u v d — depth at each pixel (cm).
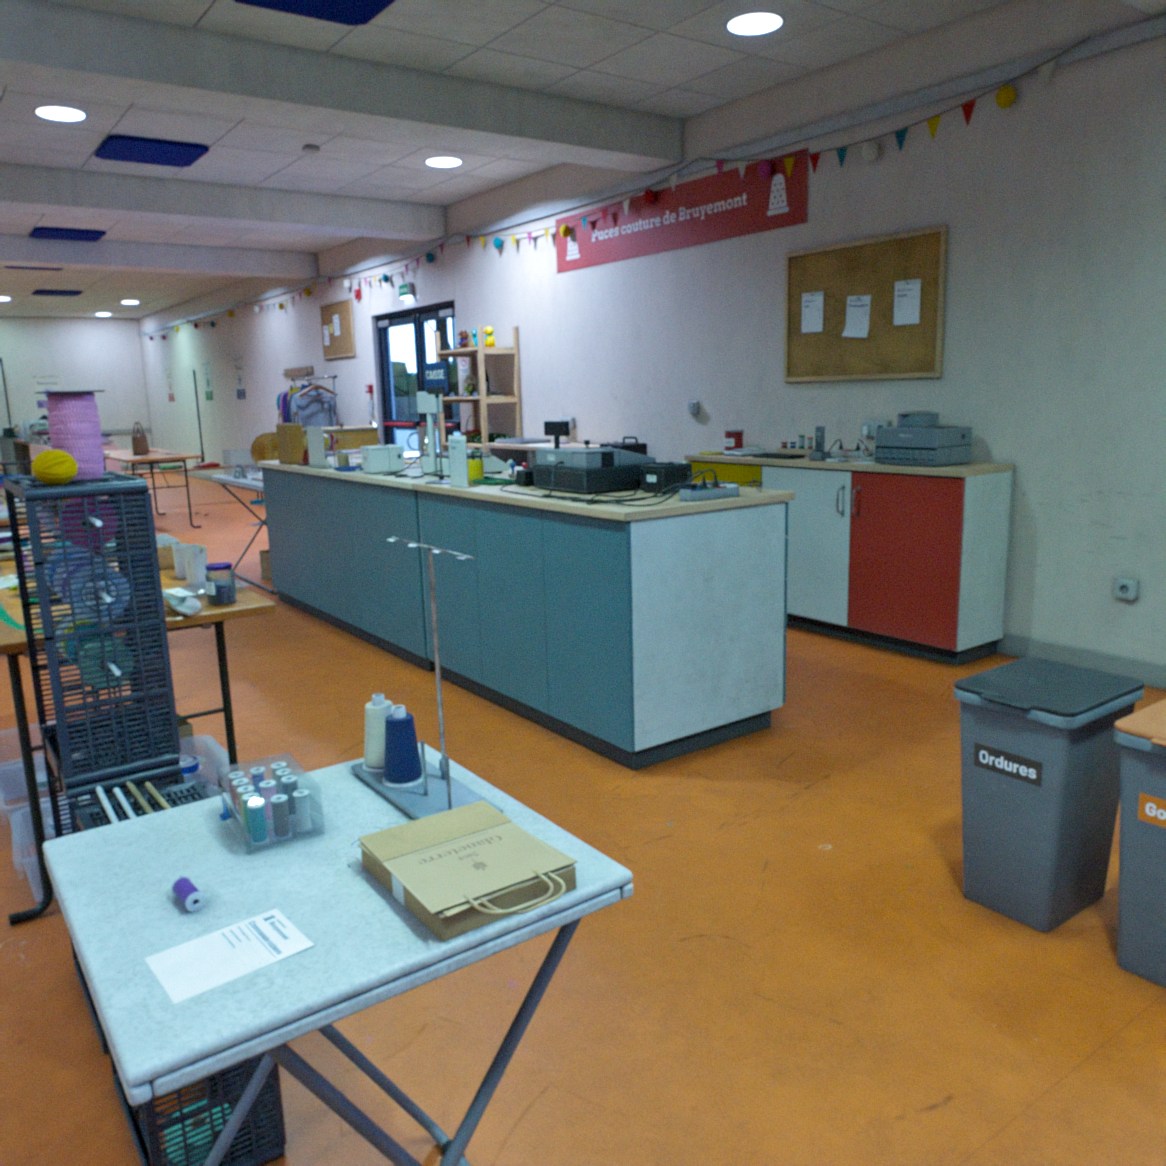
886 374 482.9
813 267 511.8
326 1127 170.4
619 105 547.4
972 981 206.7
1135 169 378.4
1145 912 202.8
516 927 107.8
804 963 214.9
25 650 217.3
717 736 347.8
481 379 742.7
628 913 237.6
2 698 427.0
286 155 638.4
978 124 428.2
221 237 951.2
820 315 511.7
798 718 373.1
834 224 498.7
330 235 958.2
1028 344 423.4
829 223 501.2
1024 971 209.7
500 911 102.1
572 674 344.1
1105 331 396.1
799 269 519.6
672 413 621.8
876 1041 188.7
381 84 467.2
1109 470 402.5
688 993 205.4
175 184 696.8
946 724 362.0
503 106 507.2
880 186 473.3
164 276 1232.4
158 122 554.5
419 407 454.1
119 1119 173.6
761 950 220.4
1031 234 415.6
